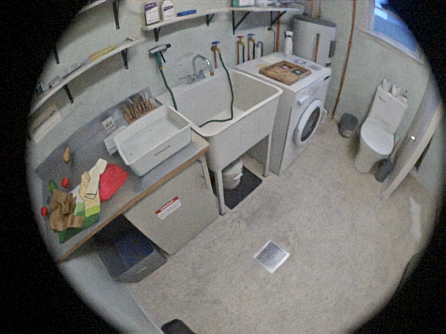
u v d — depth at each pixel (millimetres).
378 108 1645
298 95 1234
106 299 645
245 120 1069
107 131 966
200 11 1025
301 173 1864
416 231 1219
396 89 1364
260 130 1272
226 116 1522
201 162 907
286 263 1293
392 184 1382
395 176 1365
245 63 1506
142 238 1409
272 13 1495
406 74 1267
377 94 1572
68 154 796
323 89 1562
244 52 1466
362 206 1556
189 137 859
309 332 849
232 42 1417
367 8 1159
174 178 889
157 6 769
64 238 516
